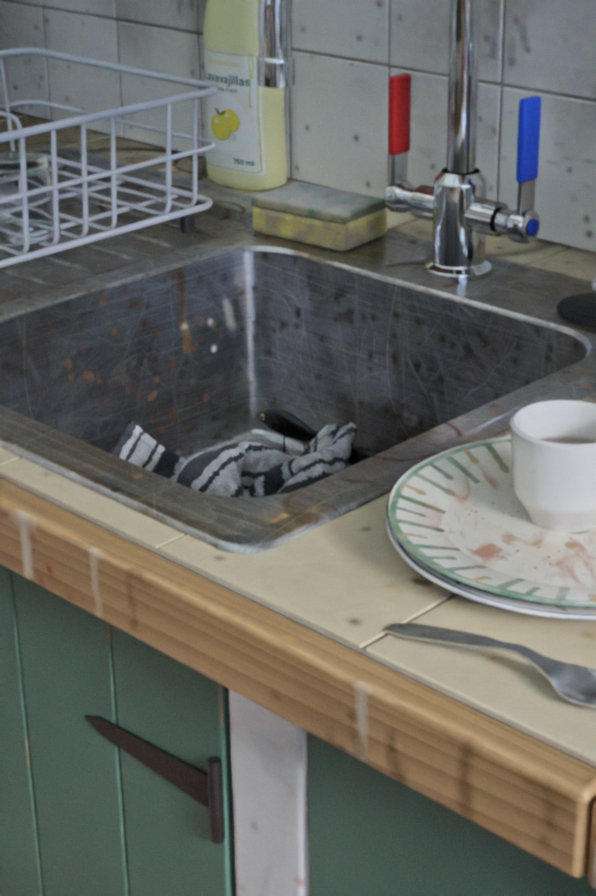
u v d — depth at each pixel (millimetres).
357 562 859
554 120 1325
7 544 941
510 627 795
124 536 893
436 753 729
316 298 1344
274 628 798
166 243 1389
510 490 902
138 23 1654
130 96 1695
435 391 1276
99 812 1031
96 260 1355
